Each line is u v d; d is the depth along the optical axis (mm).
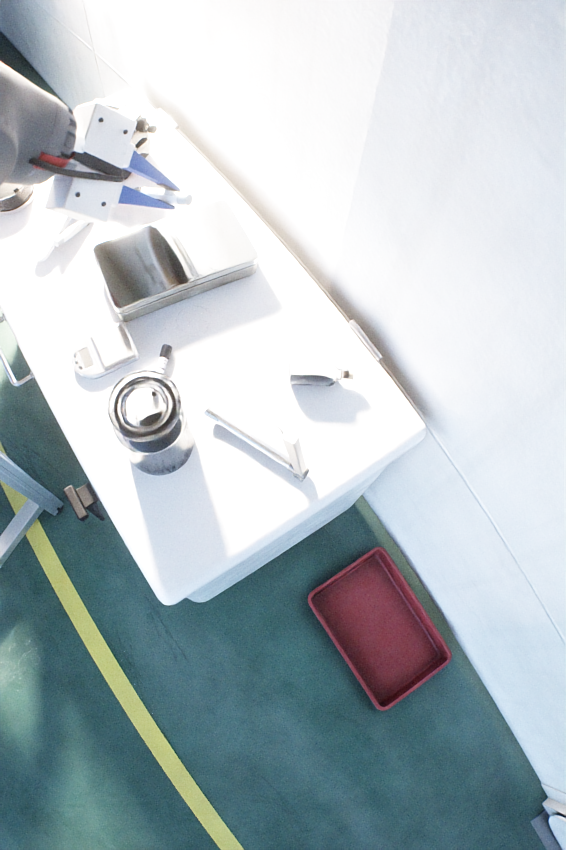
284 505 826
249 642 1350
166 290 872
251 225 966
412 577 1382
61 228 938
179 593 797
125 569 1405
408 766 1246
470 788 1217
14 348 1585
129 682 1325
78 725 1295
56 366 896
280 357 891
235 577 1167
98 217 574
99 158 539
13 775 1254
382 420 859
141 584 1394
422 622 1338
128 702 1311
